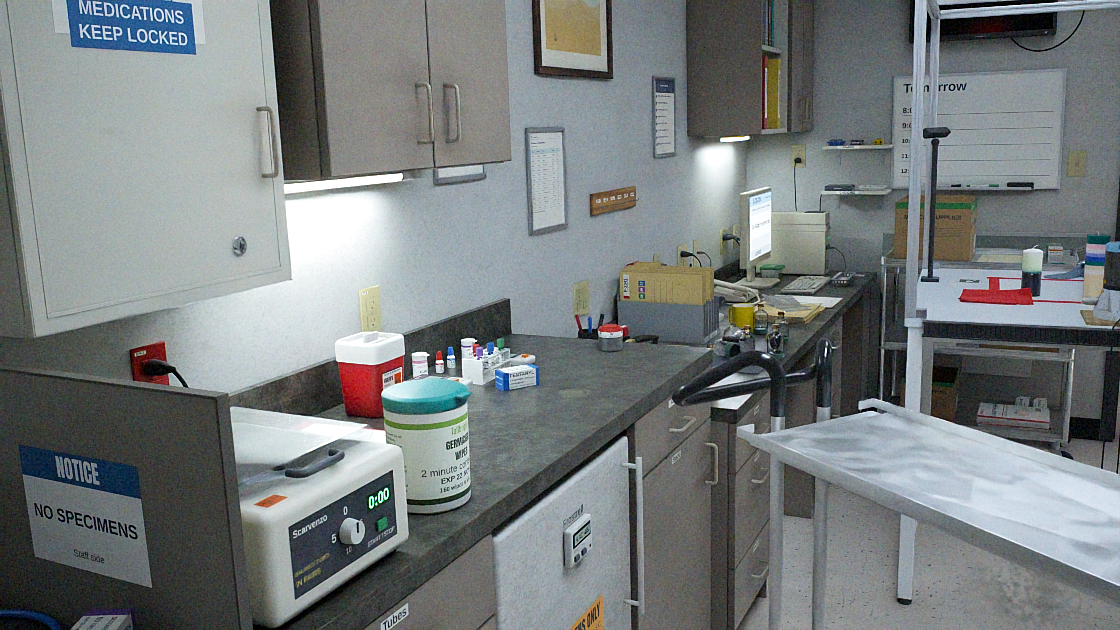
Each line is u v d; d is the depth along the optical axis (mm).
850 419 1813
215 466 959
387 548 1256
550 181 2869
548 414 1903
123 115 1243
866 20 4435
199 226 1368
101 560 1071
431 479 1409
